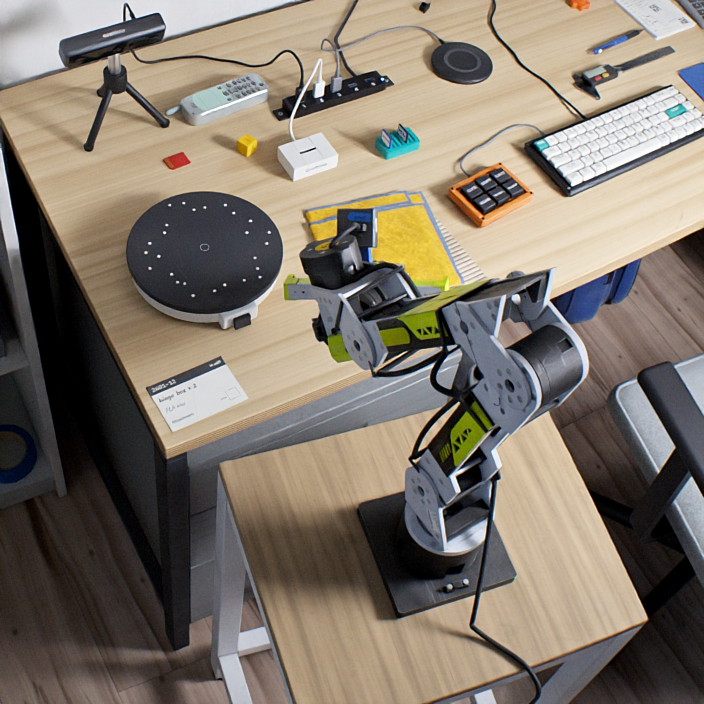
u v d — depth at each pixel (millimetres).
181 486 1354
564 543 1150
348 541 1170
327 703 1040
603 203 1481
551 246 1431
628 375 2143
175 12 1746
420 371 1469
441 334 909
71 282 1778
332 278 1115
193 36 1755
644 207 1474
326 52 1720
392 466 1234
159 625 1826
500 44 1727
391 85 1659
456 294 943
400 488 1213
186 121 1617
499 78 1669
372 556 1156
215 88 1631
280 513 1199
